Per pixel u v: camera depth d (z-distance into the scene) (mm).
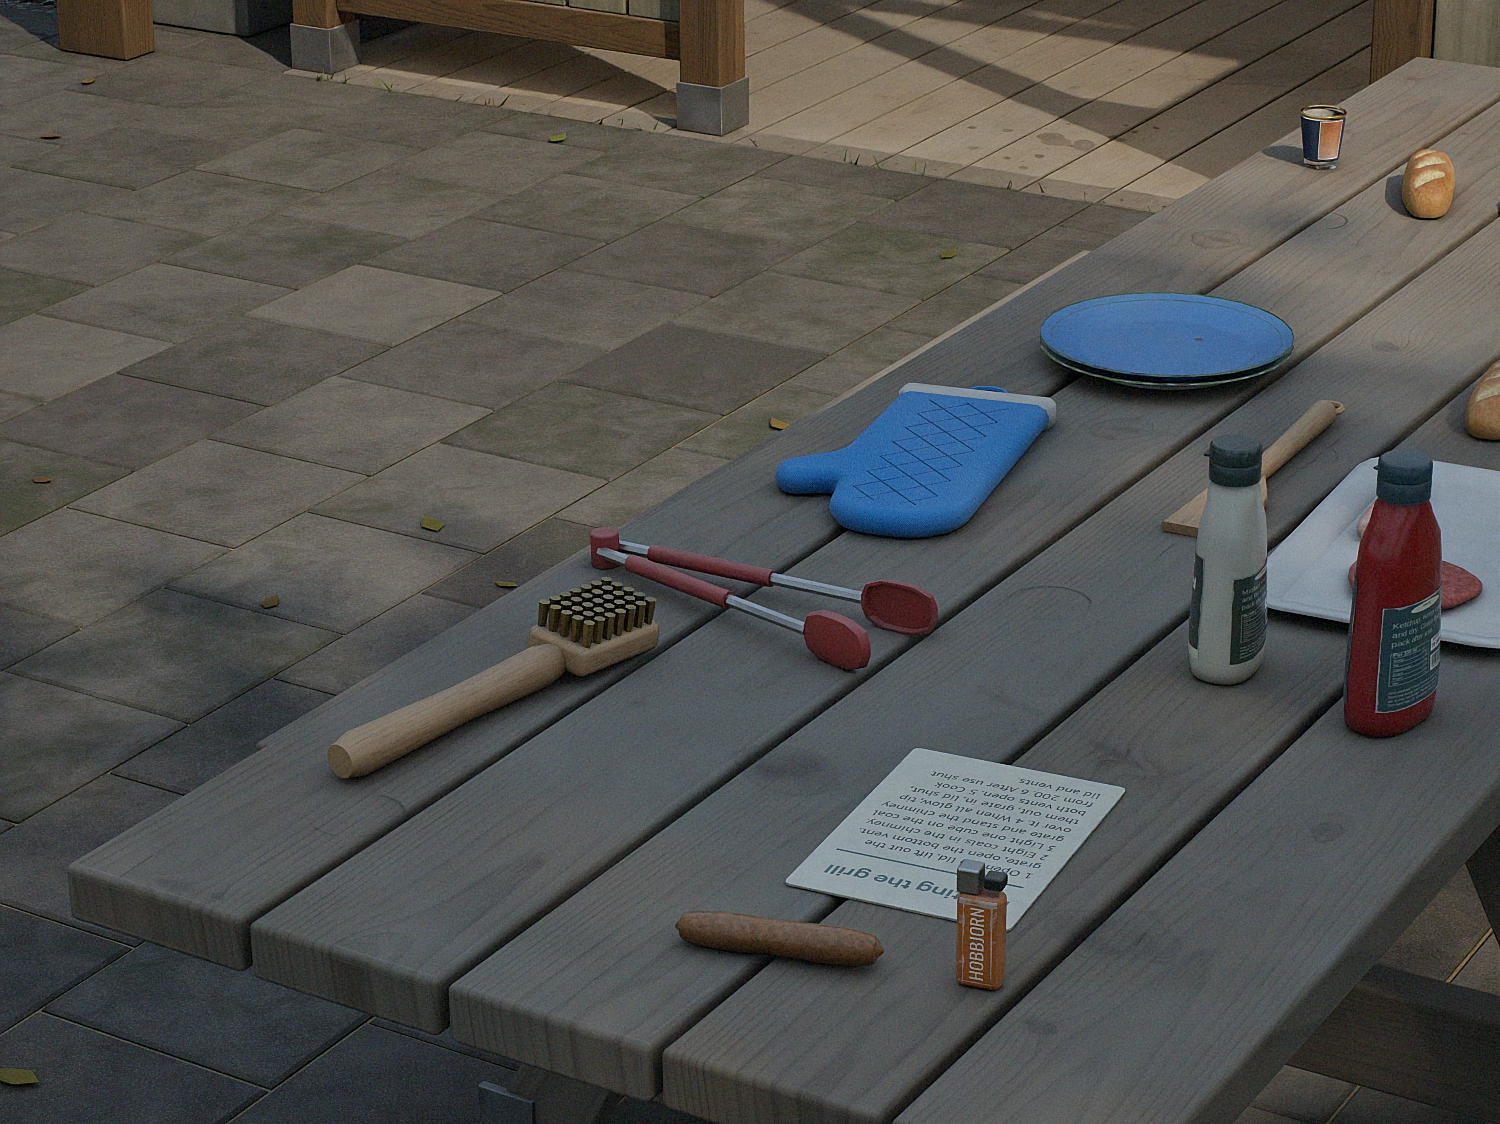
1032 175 6176
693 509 2751
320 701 4189
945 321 5455
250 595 4488
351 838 2239
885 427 2850
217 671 4273
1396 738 2358
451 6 6688
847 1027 2014
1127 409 2948
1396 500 2306
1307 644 2501
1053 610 2562
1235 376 2996
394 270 5723
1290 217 3443
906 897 2154
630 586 2611
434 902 2158
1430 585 2334
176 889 2177
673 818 2275
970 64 6884
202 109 6643
